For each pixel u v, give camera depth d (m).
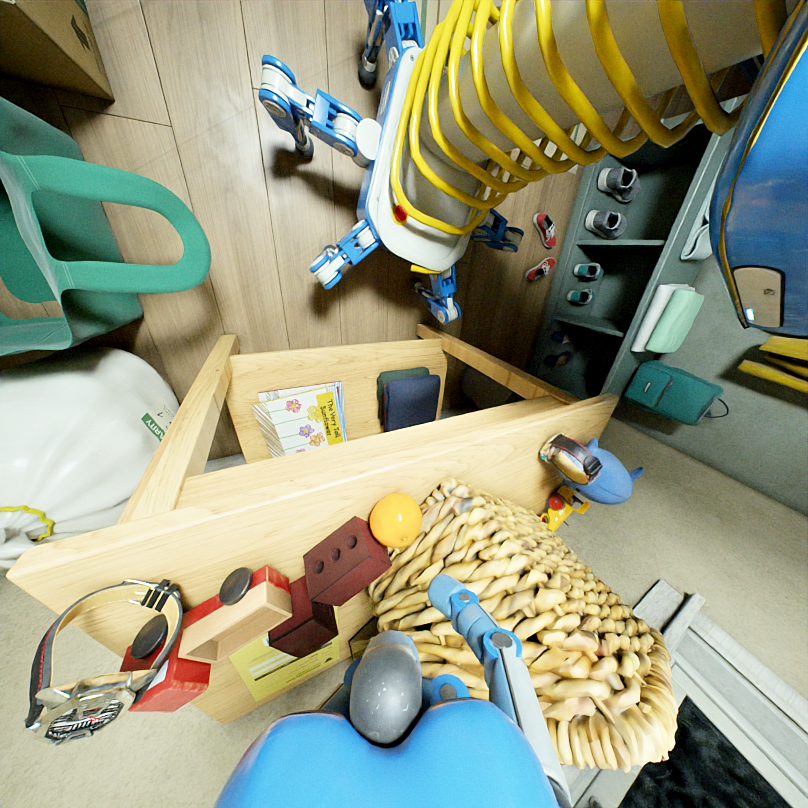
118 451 0.488
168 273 0.431
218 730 0.394
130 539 0.188
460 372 1.282
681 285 0.995
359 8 0.571
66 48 0.359
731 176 0.131
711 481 1.013
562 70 0.263
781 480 0.918
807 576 0.679
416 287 0.913
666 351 0.984
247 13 0.504
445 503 0.304
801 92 0.107
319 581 0.253
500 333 1.284
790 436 0.884
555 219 1.116
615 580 0.651
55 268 0.359
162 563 0.208
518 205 1.004
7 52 0.357
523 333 1.361
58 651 0.452
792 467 0.890
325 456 0.340
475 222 0.611
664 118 1.128
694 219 0.832
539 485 0.502
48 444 0.409
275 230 0.703
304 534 0.269
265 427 0.736
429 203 0.599
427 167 0.476
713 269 0.991
